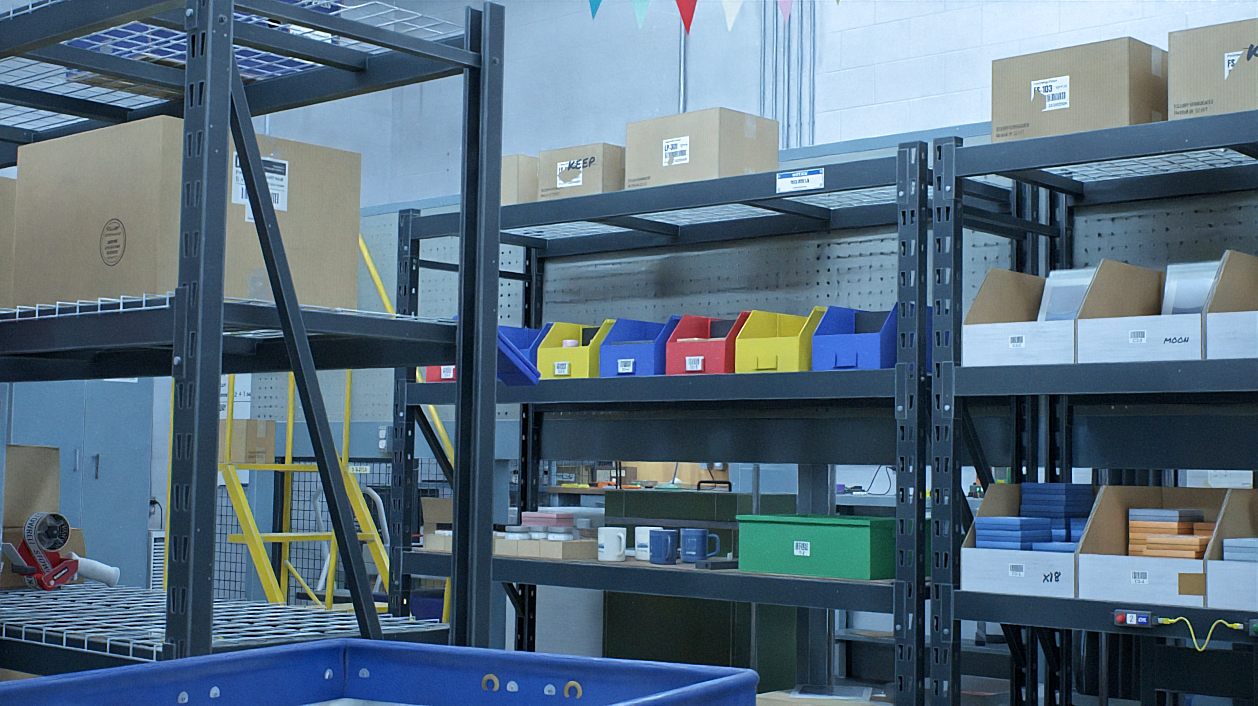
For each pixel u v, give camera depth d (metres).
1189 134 3.728
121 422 8.932
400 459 5.459
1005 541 4.013
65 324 2.784
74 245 2.953
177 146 2.815
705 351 4.637
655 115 9.471
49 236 3.011
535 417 5.839
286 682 2.213
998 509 4.184
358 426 6.507
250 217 2.919
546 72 10.067
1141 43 3.915
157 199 2.789
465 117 3.021
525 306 5.906
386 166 10.948
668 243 5.476
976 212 4.226
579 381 4.906
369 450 6.455
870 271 4.993
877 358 4.262
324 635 2.791
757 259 5.275
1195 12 7.410
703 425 5.376
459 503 2.989
